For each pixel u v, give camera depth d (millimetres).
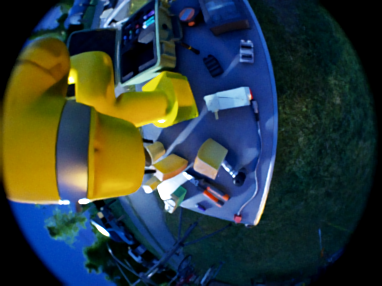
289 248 772
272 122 239
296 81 505
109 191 71
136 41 283
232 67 247
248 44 192
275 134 243
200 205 465
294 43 388
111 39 295
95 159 60
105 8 215
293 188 704
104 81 144
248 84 243
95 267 9081
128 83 360
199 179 407
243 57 215
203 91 311
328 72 299
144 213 2713
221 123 314
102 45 279
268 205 878
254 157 290
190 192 468
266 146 264
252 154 291
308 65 397
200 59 281
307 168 599
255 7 391
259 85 229
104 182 66
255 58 208
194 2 200
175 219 1868
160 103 260
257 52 199
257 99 243
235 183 289
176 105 281
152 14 211
